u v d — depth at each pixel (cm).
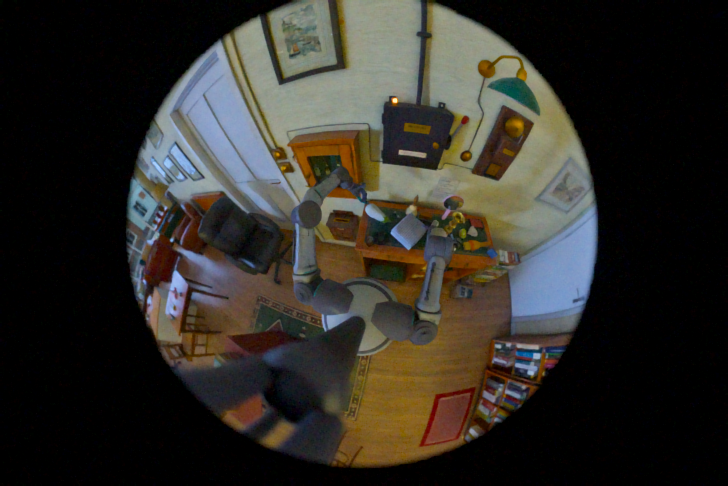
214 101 40.3
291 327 130.8
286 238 192.3
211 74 23.2
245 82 31.5
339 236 132.8
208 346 101.2
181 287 81.7
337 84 38.5
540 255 85.1
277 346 87.4
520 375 37.0
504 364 62.7
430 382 89.8
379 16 13.7
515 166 45.1
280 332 122.5
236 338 66.8
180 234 157.7
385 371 103.5
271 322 132.8
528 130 26.9
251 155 84.2
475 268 80.4
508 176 51.7
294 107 47.4
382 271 138.7
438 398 76.2
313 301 35.4
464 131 43.7
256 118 50.8
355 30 19.2
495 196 66.3
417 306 33.5
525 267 106.0
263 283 159.0
